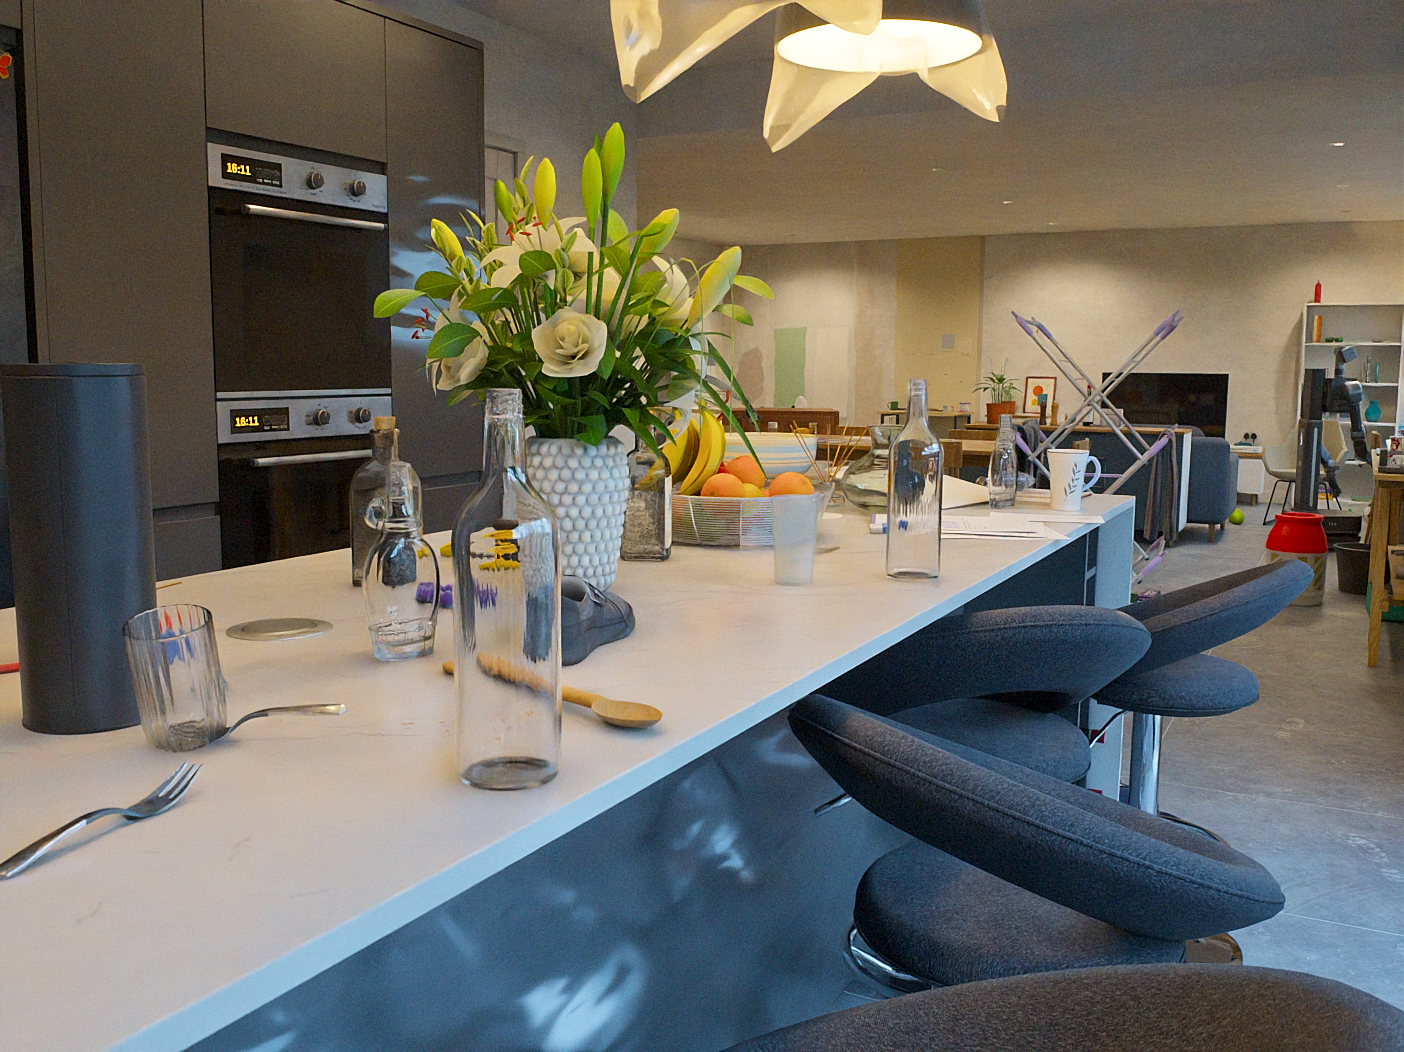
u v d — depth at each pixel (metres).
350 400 3.252
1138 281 11.487
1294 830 3.219
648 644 1.321
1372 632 5.005
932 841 1.227
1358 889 2.847
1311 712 4.331
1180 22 4.396
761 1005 2.037
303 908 0.674
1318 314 10.754
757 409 9.580
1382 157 7.347
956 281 12.322
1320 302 10.603
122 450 0.983
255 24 2.888
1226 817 3.315
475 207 3.647
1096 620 1.657
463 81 3.559
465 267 1.638
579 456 1.547
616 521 1.592
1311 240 10.739
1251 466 10.732
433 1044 1.288
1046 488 4.724
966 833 1.159
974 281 12.234
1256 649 5.307
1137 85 4.491
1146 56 4.465
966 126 6.618
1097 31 4.538
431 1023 1.283
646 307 1.407
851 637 1.360
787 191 9.192
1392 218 10.299
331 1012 1.151
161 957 0.615
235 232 2.883
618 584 1.679
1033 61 4.662
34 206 2.436
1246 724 4.186
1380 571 5.009
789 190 9.139
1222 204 9.615
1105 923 1.288
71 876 0.710
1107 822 1.136
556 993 1.489
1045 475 4.354
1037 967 1.218
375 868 0.729
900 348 12.683
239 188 2.884
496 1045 1.387
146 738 0.975
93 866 0.725
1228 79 4.340
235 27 2.838
